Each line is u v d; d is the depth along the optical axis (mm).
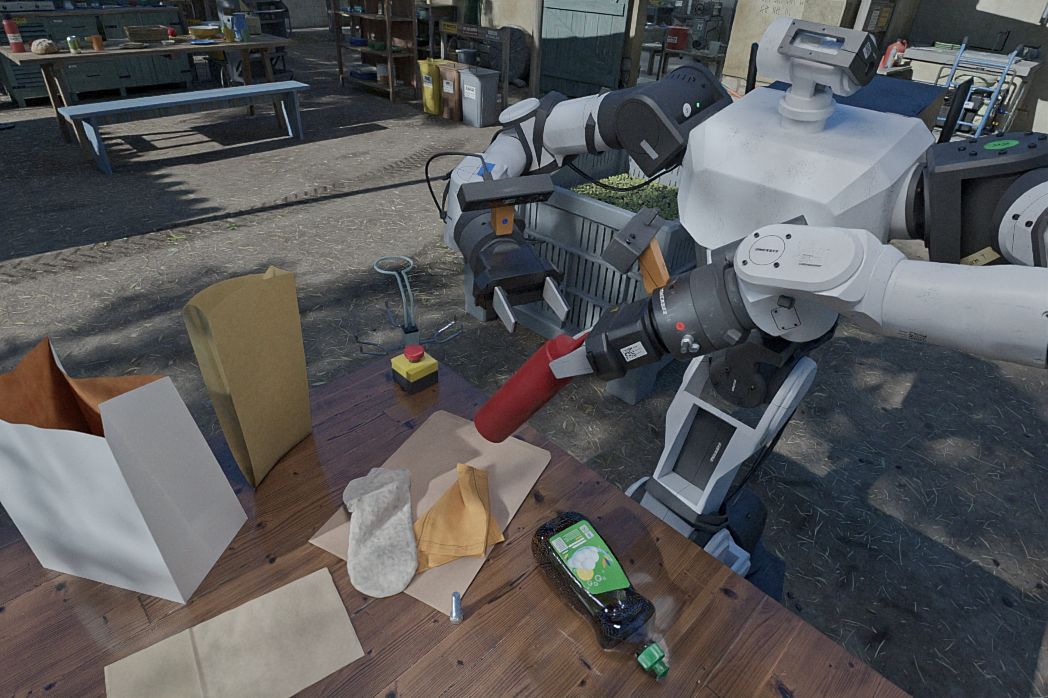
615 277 2135
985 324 406
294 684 689
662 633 772
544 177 753
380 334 2629
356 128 5601
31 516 727
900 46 5694
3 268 2953
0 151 4541
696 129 749
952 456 2155
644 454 2080
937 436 2247
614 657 742
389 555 828
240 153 4766
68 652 702
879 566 1730
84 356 2372
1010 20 6354
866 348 2761
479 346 2596
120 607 756
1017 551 1796
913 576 1706
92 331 2525
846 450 2154
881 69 5493
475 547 849
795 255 493
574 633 766
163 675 687
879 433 2245
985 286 409
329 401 1130
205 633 734
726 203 734
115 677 680
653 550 883
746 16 5790
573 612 791
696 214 778
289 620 756
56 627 727
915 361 2690
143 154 4628
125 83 6253
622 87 7075
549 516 927
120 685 673
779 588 1459
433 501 934
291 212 3764
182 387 2245
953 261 618
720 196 734
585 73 7132
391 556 826
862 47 571
